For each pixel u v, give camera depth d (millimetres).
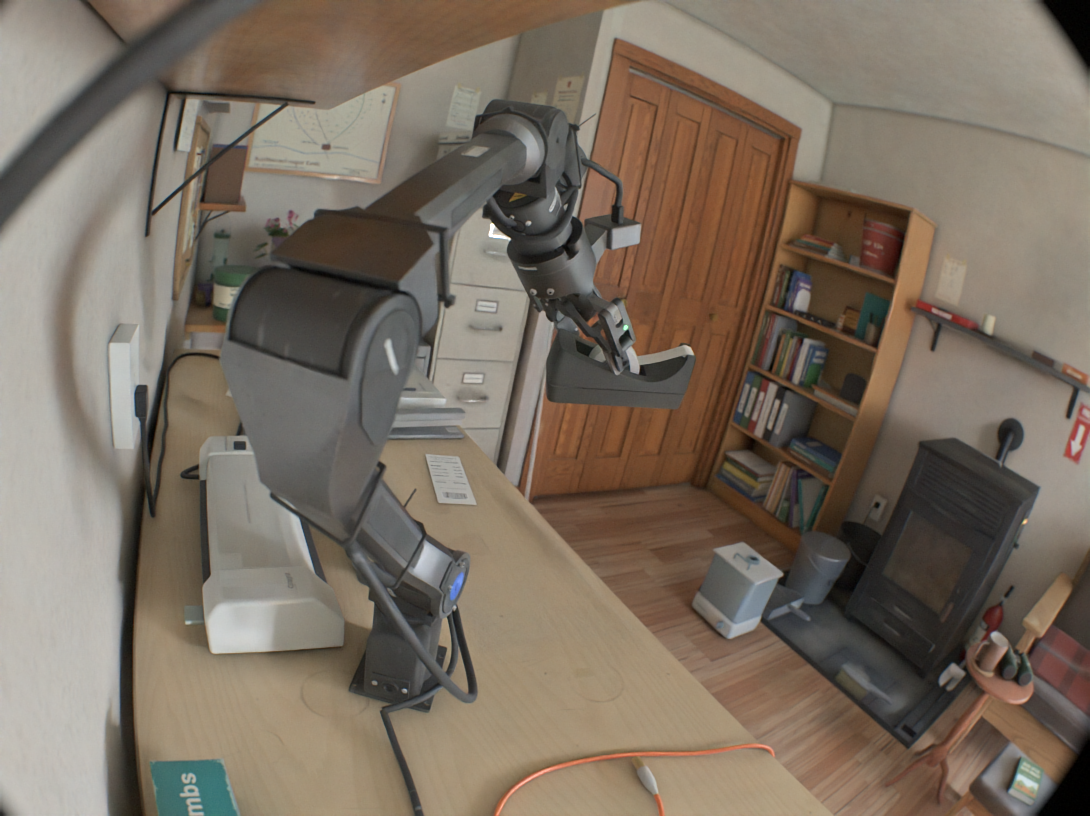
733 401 3201
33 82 173
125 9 227
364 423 268
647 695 573
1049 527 1749
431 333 2401
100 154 351
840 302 2841
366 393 262
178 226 1196
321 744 434
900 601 1966
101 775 268
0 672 159
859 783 1354
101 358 468
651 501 3088
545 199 493
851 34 1729
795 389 2818
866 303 2517
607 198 2425
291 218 2420
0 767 124
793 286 2859
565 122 455
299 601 511
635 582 2353
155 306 921
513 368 2573
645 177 2465
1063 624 1446
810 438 2921
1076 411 1657
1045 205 1717
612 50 2108
